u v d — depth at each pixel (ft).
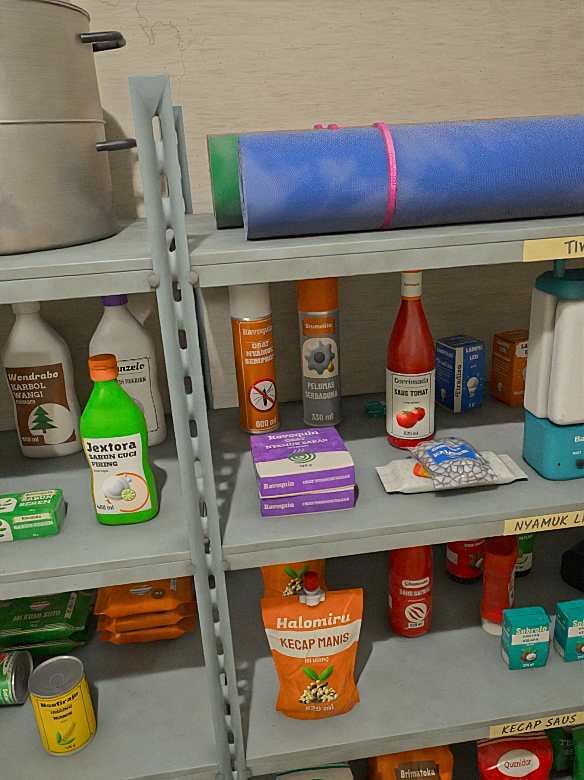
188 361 2.188
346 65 3.262
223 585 2.520
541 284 2.642
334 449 2.734
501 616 3.372
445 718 3.008
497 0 3.253
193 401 2.240
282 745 2.921
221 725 2.765
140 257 2.074
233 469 3.063
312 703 2.966
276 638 2.925
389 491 2.792
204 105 3.237
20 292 2.046
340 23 3.192
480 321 3.842
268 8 3.128
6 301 2.050
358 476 2.932
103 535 2.593
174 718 3.093
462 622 3.594
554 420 2.711
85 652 3.538
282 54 3.205
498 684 3.176
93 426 2.493
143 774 2.823
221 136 2.558
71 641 3.531
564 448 2.720
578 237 2.233
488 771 3.404
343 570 4.088
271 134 2.203
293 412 3.674
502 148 2.214
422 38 3.266
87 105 2.390
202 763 2.858
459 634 3.509
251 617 3.727
